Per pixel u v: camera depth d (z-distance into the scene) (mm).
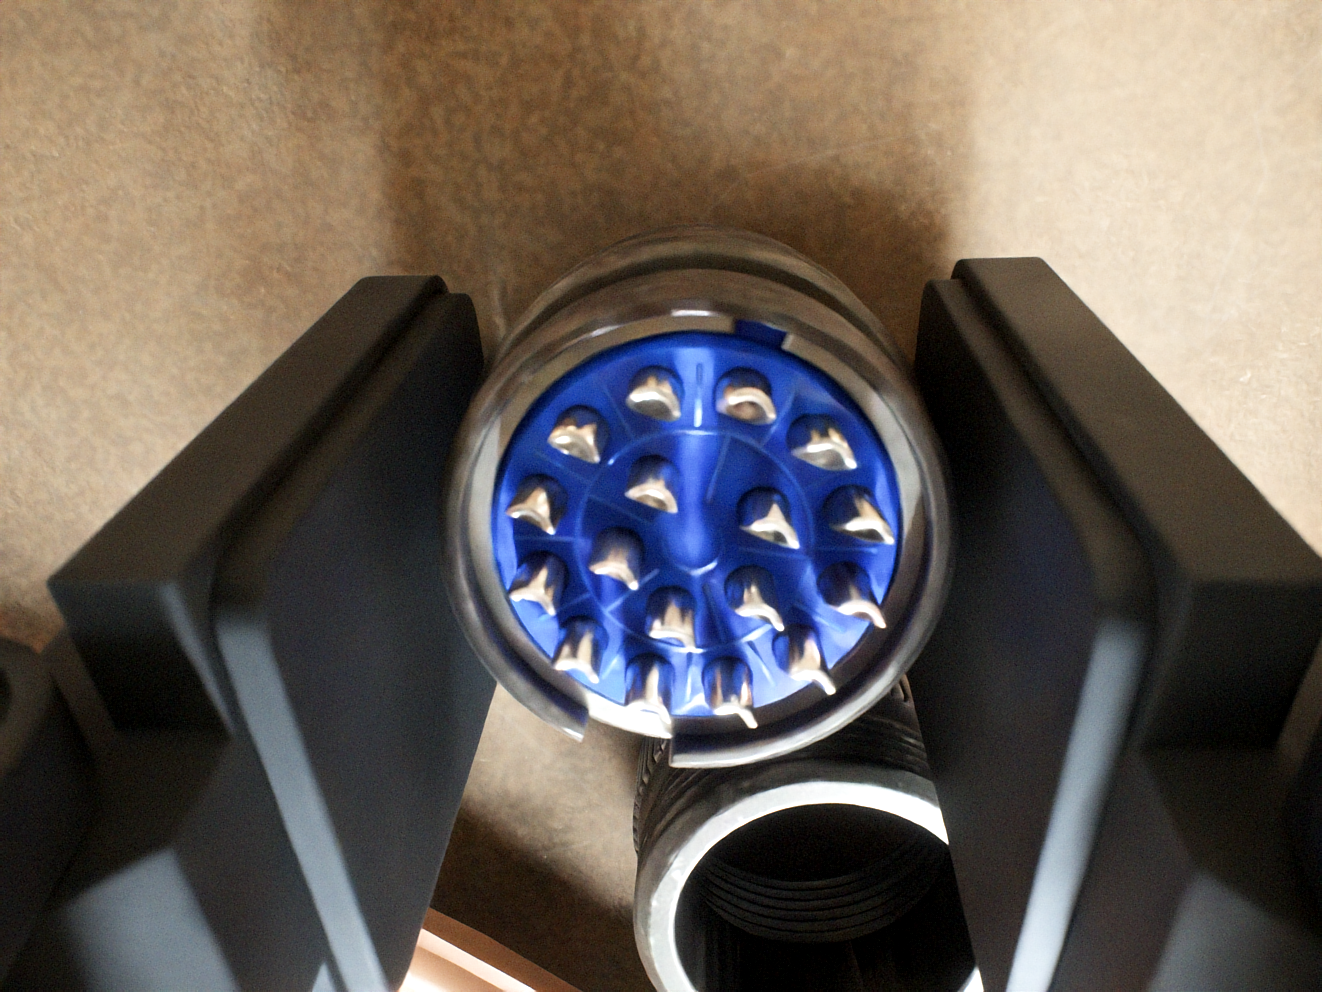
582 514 51
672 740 56
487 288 80
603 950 103
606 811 97
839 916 92
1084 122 74
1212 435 81
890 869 94
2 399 85
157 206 79
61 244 81
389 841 52
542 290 80
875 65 73
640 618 53
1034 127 74
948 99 74
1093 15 71
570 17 73
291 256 80
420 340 59
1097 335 51
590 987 105
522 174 77
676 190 77
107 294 82
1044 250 77
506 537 52
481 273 80
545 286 80
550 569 50
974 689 53
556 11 73
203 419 85
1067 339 50
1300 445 81
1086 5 71
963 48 73
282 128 77
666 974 74
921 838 93
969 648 54
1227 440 82
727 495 50
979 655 52
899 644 52
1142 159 75
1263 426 81
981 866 52
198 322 82
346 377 51
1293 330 78
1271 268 77
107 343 83
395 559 52
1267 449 82
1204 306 78
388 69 75
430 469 59
